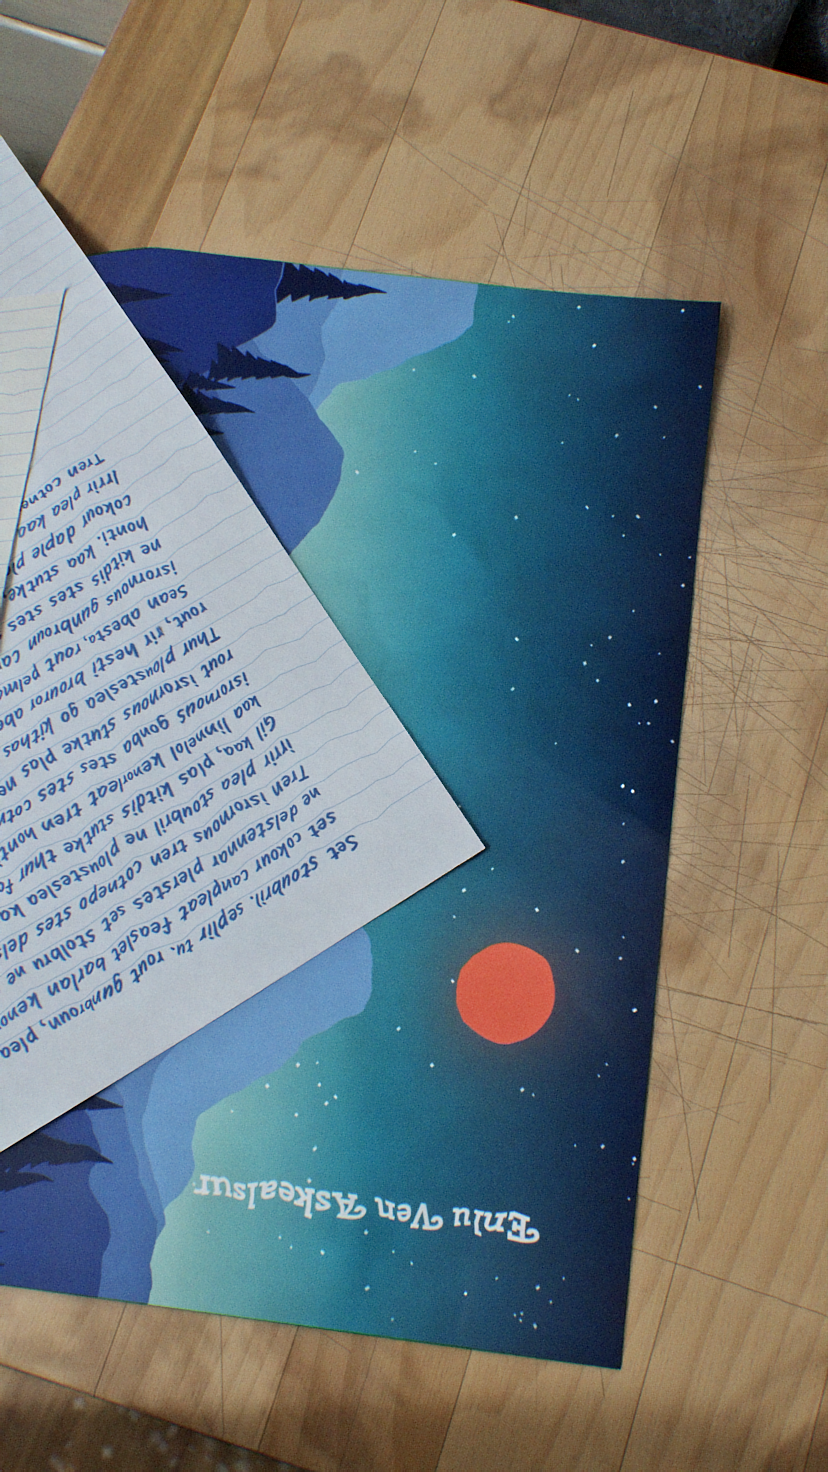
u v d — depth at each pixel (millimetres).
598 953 466
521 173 535
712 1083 457
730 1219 447
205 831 475
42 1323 440
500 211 531
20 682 486
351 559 498
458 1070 457
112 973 463
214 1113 454
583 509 502
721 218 530
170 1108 454
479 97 543
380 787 477
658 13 582
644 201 532
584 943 467
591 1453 431
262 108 542
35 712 483
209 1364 437
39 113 845
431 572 496
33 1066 455
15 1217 446
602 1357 437
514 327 519
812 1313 440
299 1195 448
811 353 517
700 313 516
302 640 490
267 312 520
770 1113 455
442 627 492
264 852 473
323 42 548
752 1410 434
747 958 466
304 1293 441
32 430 513
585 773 480
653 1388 435
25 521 501
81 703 483
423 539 499
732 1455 431
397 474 505
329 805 476
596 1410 434
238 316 520
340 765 480
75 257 535
